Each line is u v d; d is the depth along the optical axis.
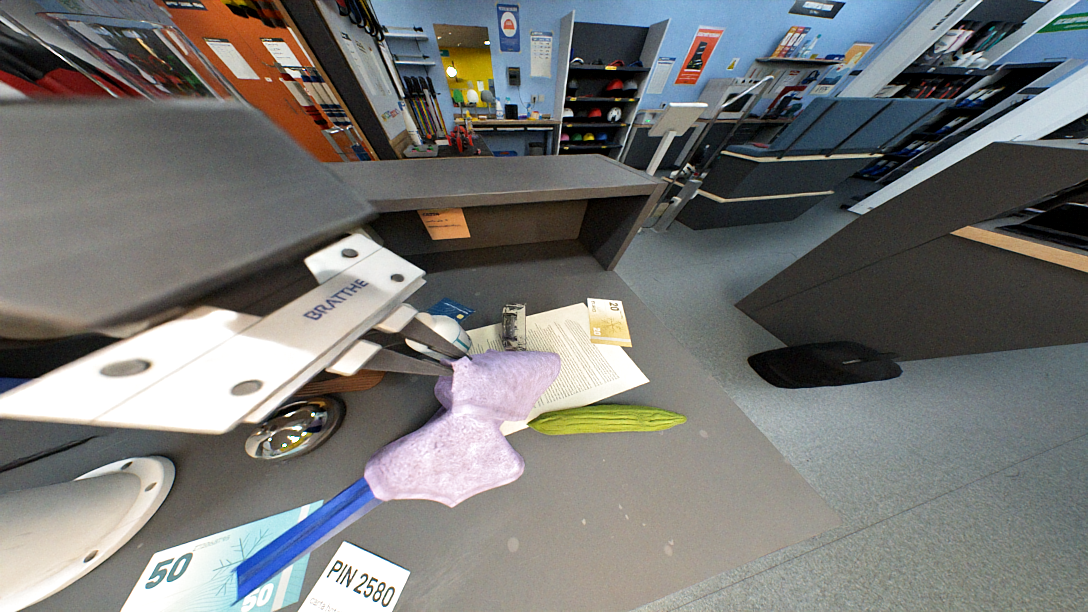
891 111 1.476
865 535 0.698
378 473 0.107
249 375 0.068
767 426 0.926
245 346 0.069
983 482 0.798
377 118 1.036
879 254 0.861
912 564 0.655
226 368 0.066
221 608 0.164
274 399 0.077
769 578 0.633
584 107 3.249
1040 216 0.651
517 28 2.441
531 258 0.519
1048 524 0.721
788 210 2.279
